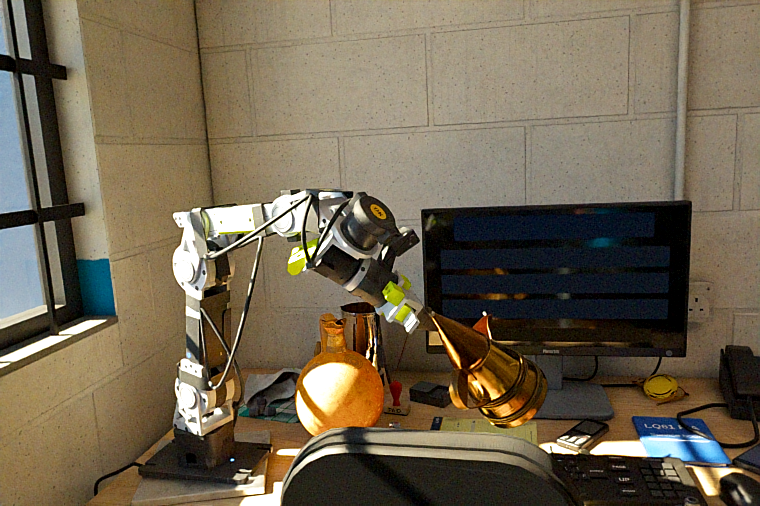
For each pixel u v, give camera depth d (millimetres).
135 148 1244
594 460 1036
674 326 1232
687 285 1215
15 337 1022
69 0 1082
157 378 1311
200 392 1036
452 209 1280
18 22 1060
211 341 1031
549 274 1262
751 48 1283
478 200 1449
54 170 1119
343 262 841
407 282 880
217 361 1052
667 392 1296
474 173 1440
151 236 1298
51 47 1105
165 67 1364
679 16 1298
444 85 1417
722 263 1368
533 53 1368
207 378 1016
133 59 1243
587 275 1248
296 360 1616
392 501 739
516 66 1379
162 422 1327
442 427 1227
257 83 1503
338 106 1474
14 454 923
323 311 1579
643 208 1204
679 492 933
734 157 1325
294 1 1450
